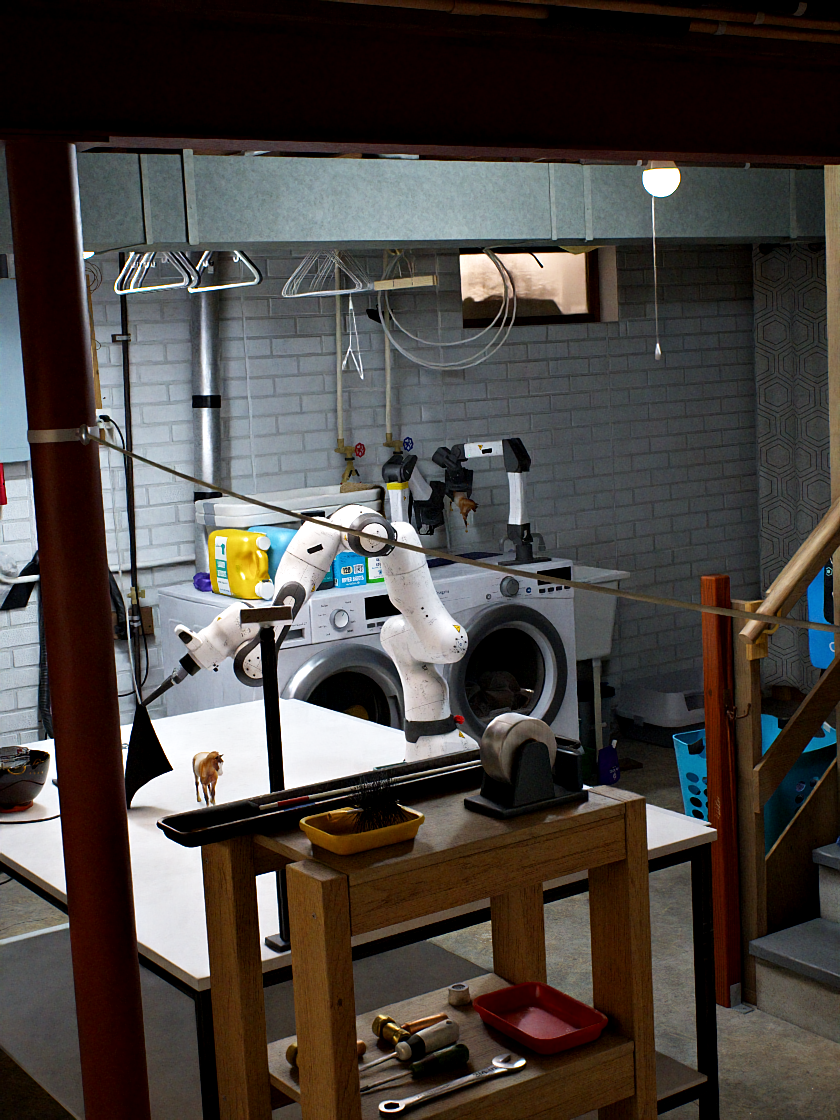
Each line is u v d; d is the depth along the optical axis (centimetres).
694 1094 346.7
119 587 604.9
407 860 201.5
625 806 221.3
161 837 358.9
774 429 770.8
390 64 238.2
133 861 342.7
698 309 756.5
